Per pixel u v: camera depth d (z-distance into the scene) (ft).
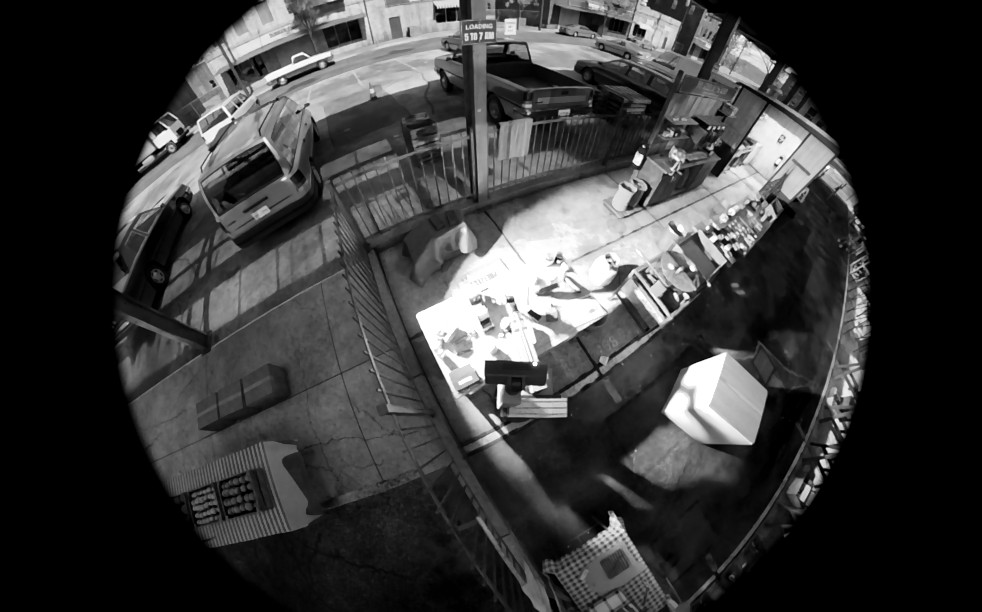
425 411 6.448
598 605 3.057
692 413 6.113
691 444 6.903
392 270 10.271
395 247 10.825
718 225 8.232
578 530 5.865
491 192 11.819
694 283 6.829
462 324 6.502
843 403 6.040
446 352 6.166
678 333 8.983
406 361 8.143
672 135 8.780
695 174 11.951
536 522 6.083
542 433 7.491
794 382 7.465
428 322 6.518
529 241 10.954
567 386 8.197
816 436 5.971
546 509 6.287
